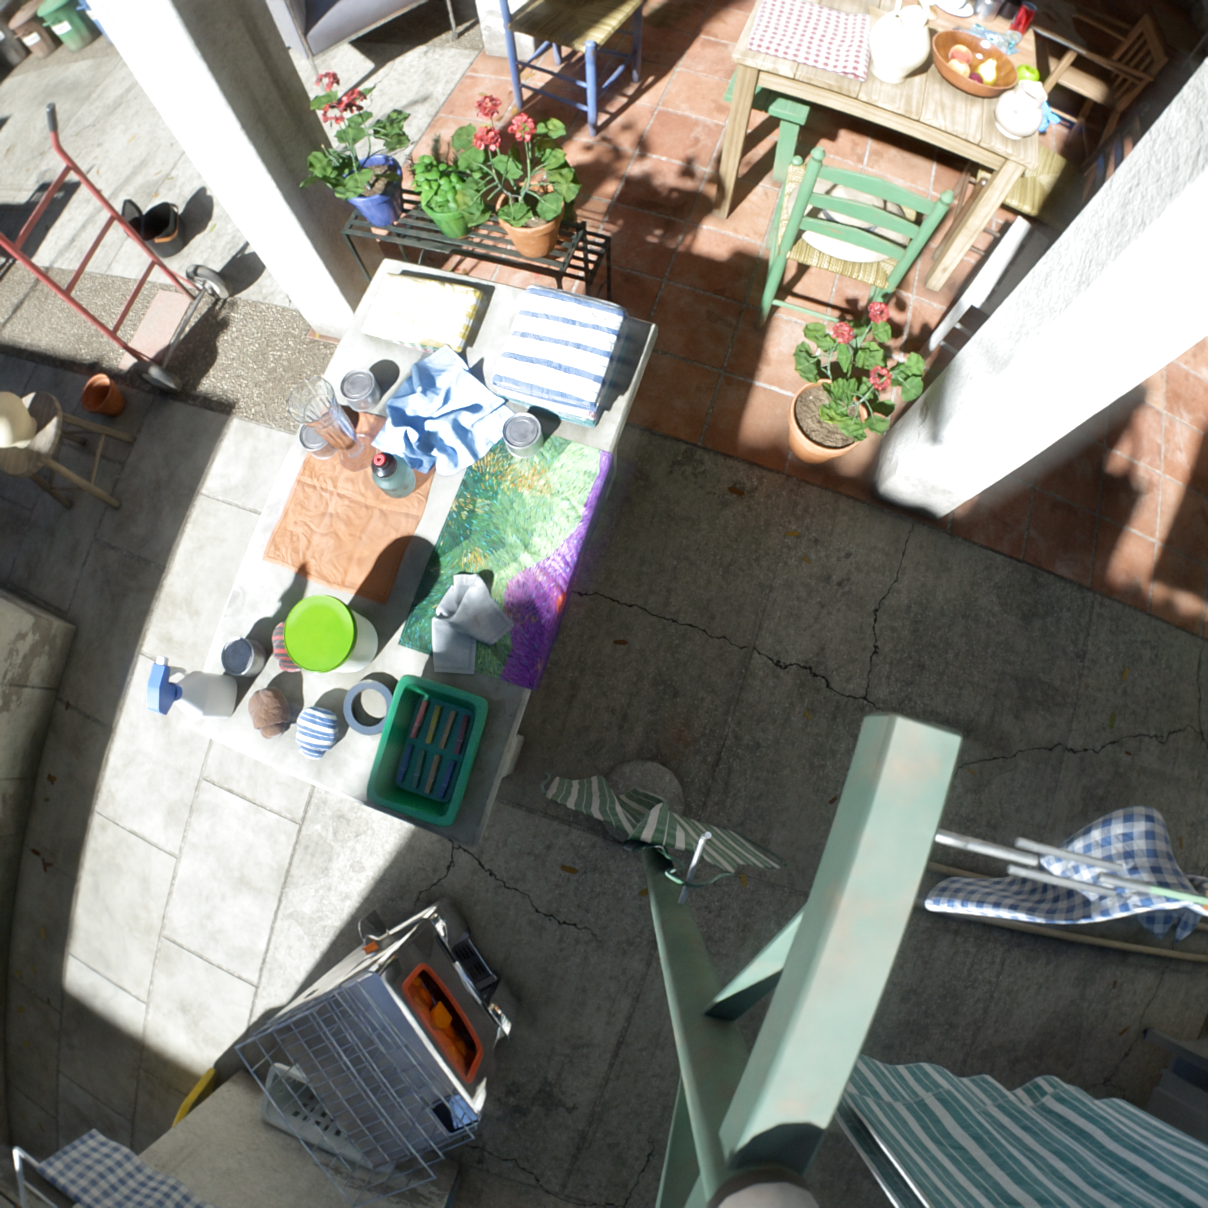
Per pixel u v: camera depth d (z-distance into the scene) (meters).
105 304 2.288
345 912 1.937
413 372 1.346
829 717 2.058
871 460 2.198
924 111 1.592
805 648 2.092
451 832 1.222
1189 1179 0.490
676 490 2.169
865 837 0.296
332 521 1.315
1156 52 1.572
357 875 1.957
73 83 2.582
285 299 2.281
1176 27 2.832
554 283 2.292
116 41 0.921
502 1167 1.799
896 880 0.293
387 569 1.300
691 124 2.435
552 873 1.971
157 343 2.247
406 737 1.243
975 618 2.115
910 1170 0.581
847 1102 0.795
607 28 1.993
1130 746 2.048
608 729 2.045
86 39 2.596
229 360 2.237
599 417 1.357
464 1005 1.539
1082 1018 1.886
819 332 1.756
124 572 2.103
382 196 1.501
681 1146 0.396
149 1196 0.736
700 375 2.238
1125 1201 0.485
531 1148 1.814
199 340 2.253
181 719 2.024
